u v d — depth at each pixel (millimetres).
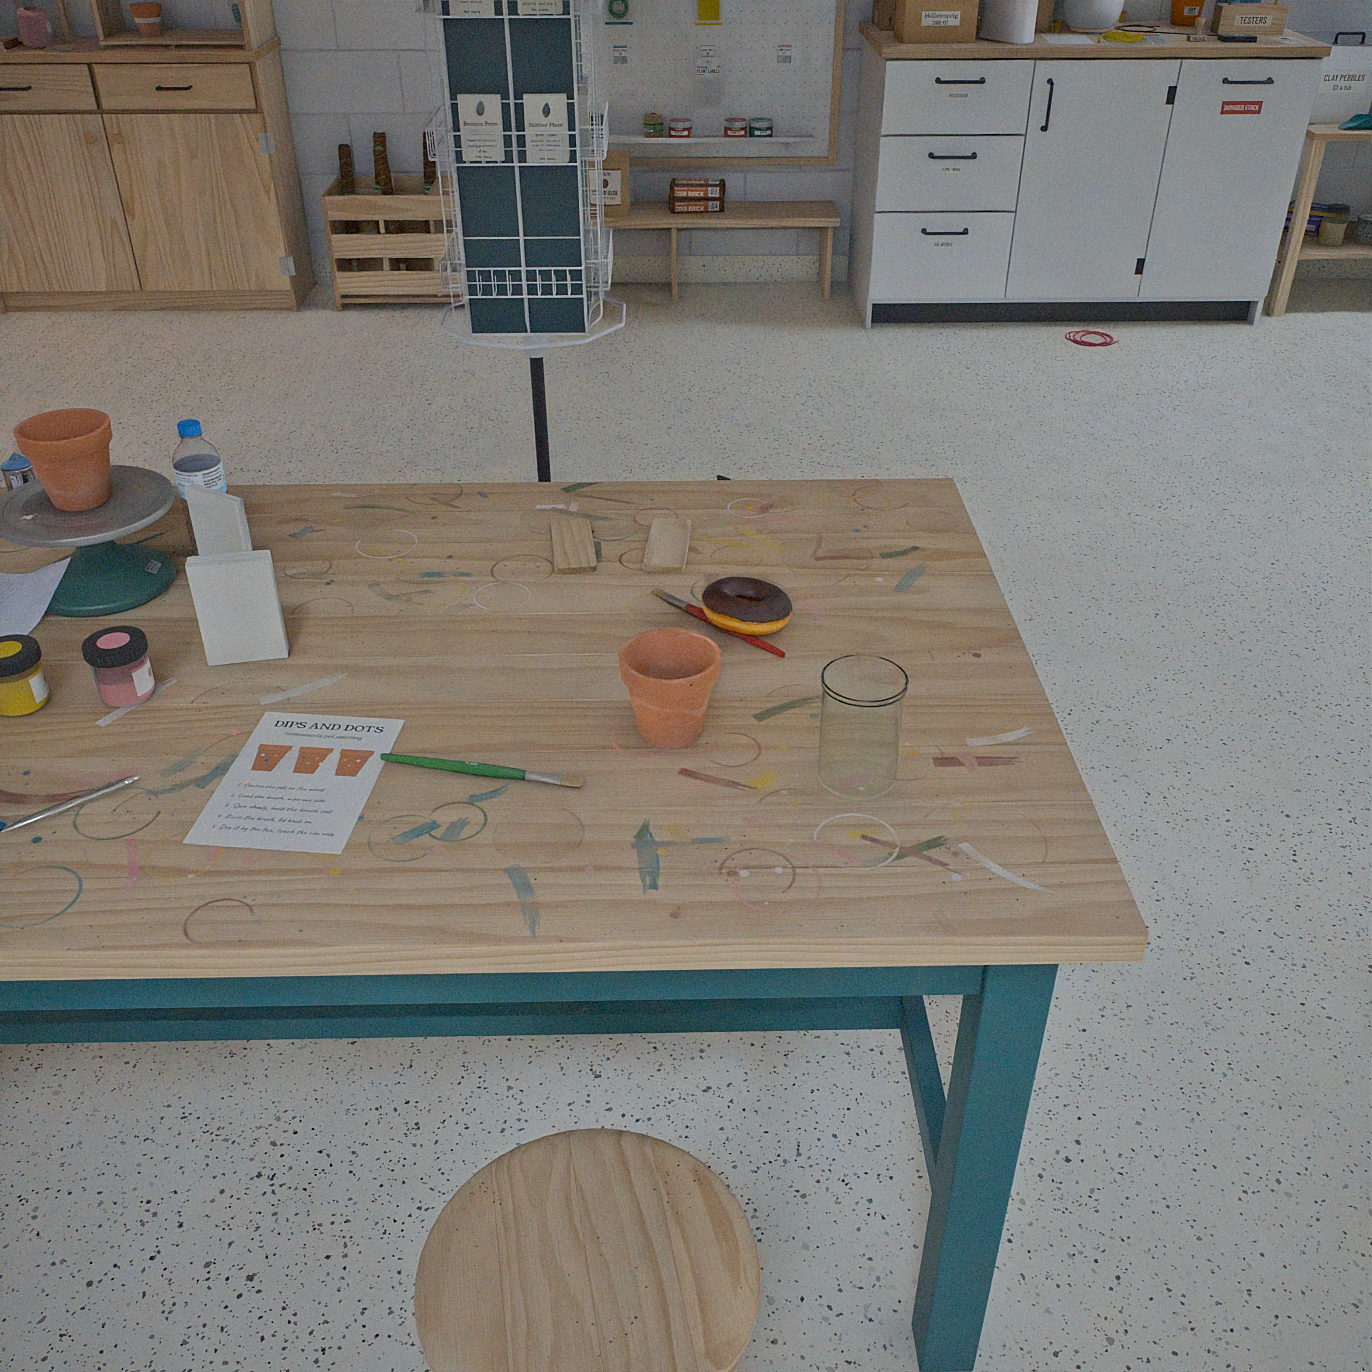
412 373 4317
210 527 1572
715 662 1303
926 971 1230
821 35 4633
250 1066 1970
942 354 4463
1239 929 2207
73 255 4681
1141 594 3129
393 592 1607
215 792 1283
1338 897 2271
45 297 4799
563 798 1278
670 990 1236
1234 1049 1997
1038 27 4415
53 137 4466
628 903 1157
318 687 1436
